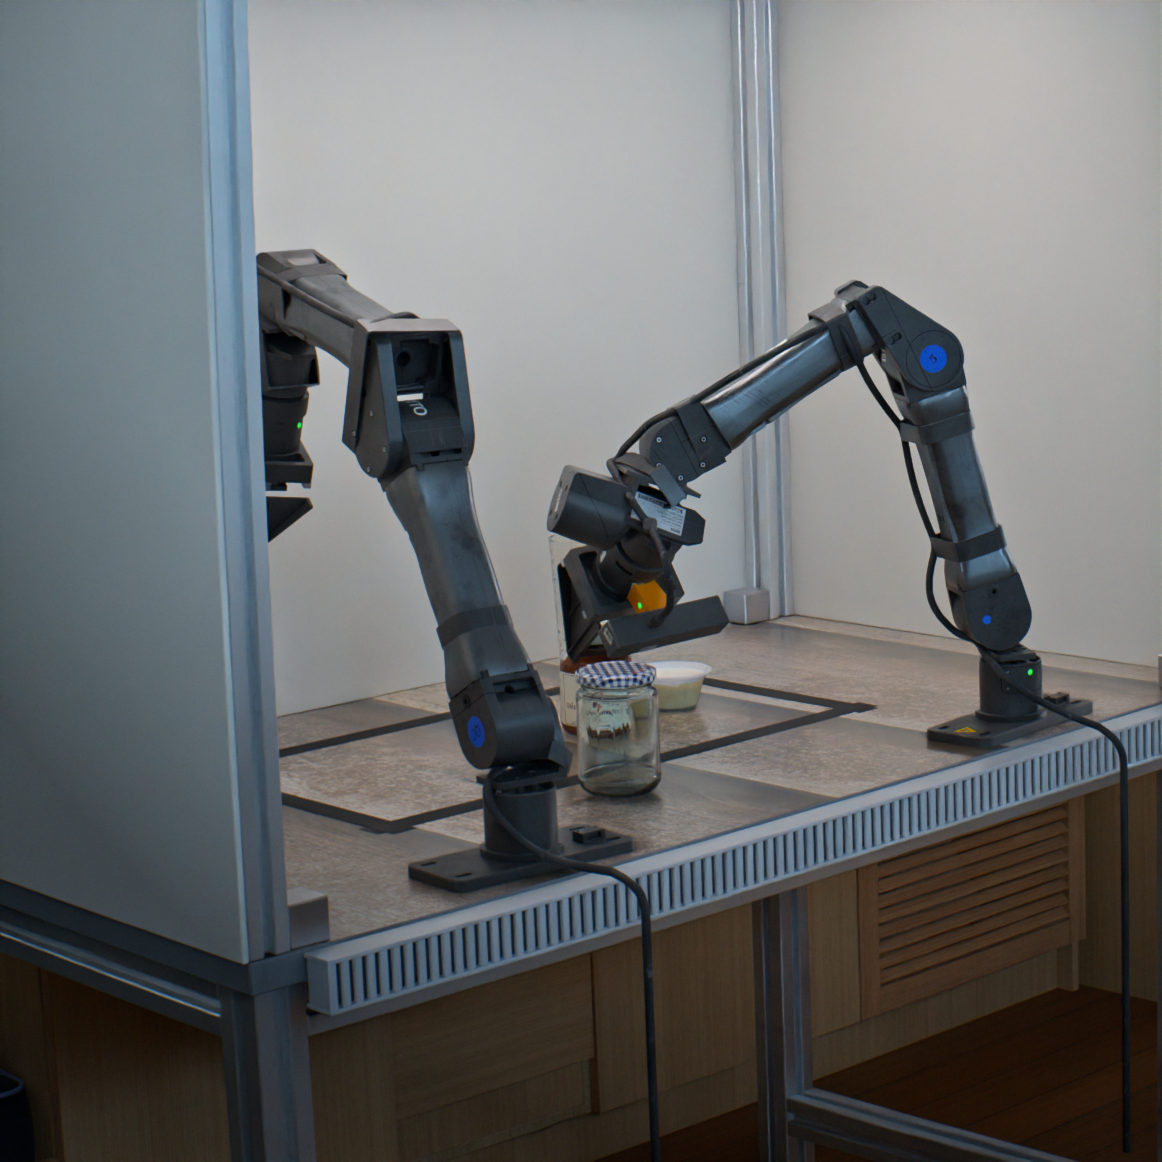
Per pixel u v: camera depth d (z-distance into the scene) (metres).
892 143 3.404
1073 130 3.229
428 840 2.556
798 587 3.539
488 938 2.342
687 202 3.464
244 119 2.197
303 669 3.066
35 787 2.381
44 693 2.361
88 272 2.280
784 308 3.526
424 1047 3.640
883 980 4.250
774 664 3.265
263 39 3.021
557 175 3.317
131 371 2.247
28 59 2.322
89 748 2.321
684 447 2.825
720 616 2.868
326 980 2.224
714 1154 3.930
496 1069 3.725
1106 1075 4.199
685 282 3.463
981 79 3.311
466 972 2.320
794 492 3.535
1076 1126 3.998
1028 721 2.914
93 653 2.308
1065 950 4.597
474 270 3.231
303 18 3.058
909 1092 4.156
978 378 3.336
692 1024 3.974
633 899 2.454
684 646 3.374
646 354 3.419
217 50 2.178
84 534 2.305
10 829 2.413
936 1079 4.208
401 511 2.543
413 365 2.594
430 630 3.191
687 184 3.463
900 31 3.387
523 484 3.286
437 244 3.193
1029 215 3.276
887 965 4.253
